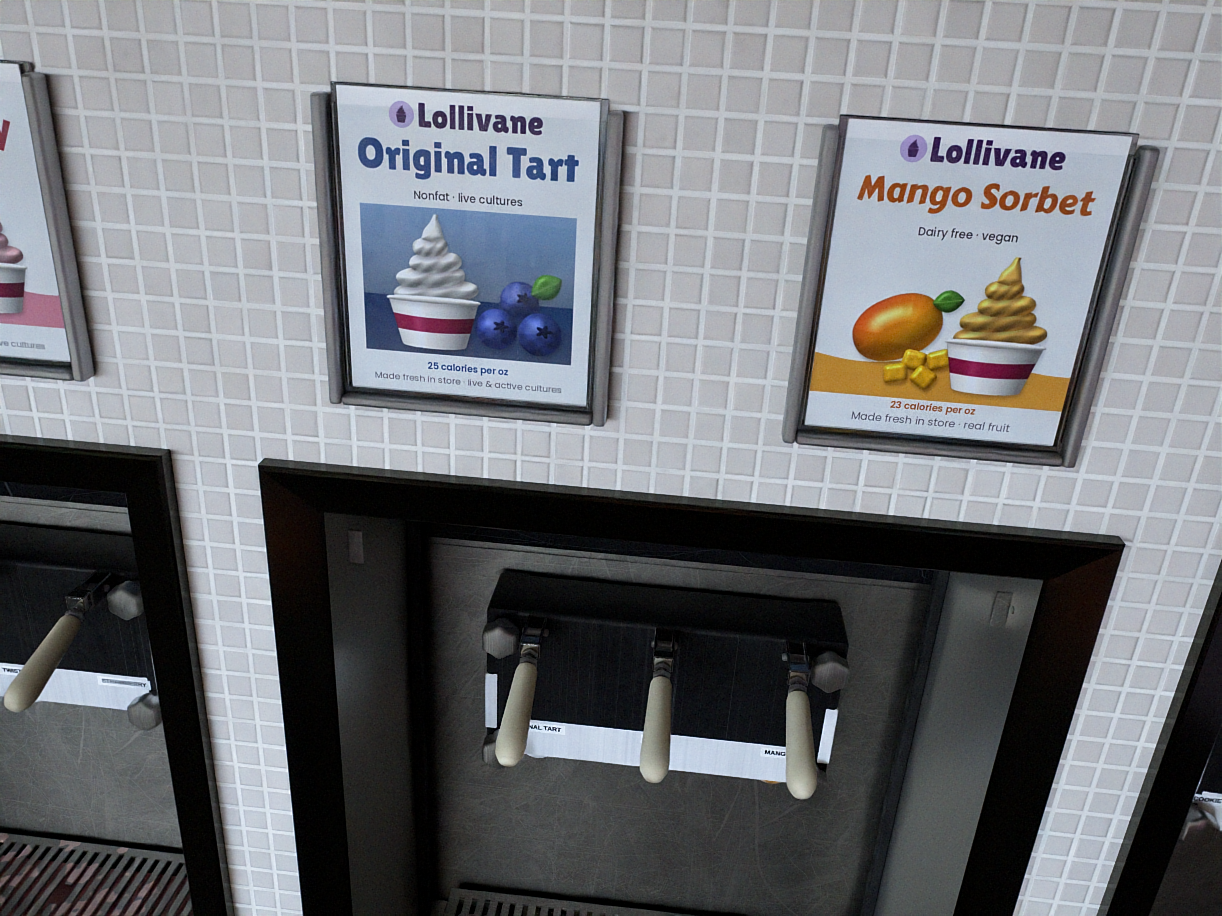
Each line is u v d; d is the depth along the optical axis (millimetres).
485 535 982
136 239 652
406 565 970
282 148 619
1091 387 613
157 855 1190
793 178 597
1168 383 624
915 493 671
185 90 611
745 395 655
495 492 686
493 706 979
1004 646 756
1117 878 774
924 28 557
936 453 641
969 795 807
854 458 665
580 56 581
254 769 829
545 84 589
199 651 785
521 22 576
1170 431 637
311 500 713
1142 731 729
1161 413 633
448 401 667
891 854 1040
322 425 694
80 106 621
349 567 795
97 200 644
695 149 595
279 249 646
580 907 1154
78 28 602
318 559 736
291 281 654
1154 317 609
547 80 588
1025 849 767
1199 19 542
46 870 1196
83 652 1002
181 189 636
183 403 698
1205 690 698
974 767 801
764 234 612
